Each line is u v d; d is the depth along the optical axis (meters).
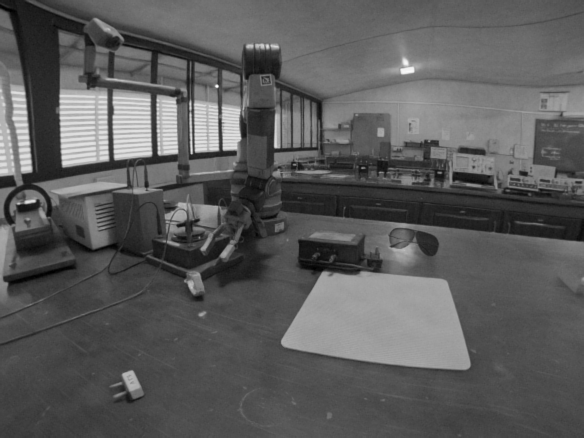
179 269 0.648
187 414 0.287
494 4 2.646
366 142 7.421
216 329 0.459
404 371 0.352
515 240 0.847
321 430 0.271
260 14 2.849
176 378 0.344
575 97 5.371
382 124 7.150
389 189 2.204
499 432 0.237
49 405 0.268
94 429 0.247
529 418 0.248
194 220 0.727
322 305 0.528
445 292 0.548
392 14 3.144
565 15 2.833
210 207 1.377
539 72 4.693
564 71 4.542
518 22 2.973
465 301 0.512
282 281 0.632
